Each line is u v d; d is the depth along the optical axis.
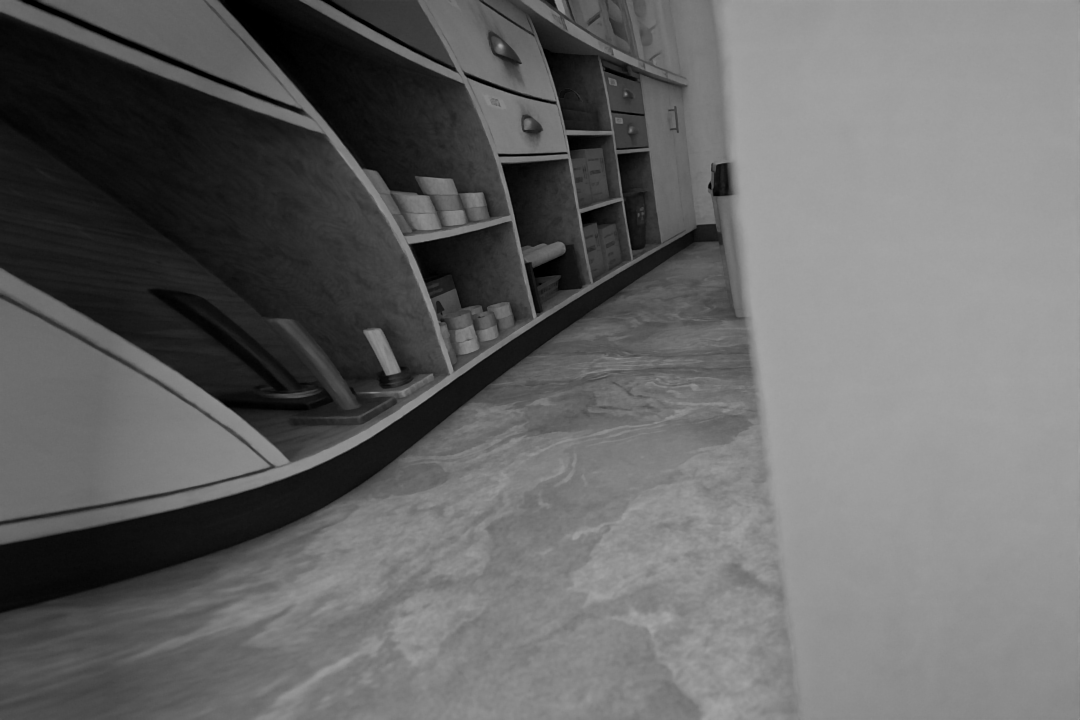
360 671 0.661
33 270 1.071
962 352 0.280
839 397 0.291
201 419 0.850
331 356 1.253
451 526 0.928
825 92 0.221
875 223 0.249
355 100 1.391
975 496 0.324
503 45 1.482
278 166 1.082
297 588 0.797
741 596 0.775
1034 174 0.239
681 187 3.114
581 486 1.029
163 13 0.960
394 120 1.399
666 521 0.930
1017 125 0.228
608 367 1.567
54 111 1.091
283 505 0.936
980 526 0.335
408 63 1.280
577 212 1.914
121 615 0.775
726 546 0.870
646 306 2.138
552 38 1.833
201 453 0.846
